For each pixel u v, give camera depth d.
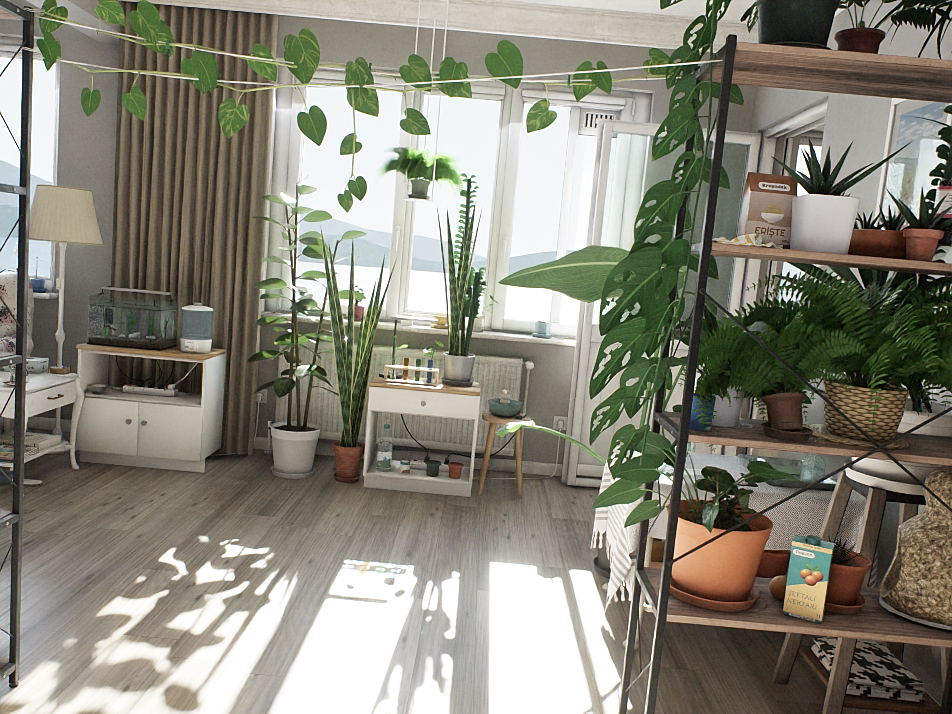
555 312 5.138
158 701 2.288
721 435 1.916
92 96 2.101
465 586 3.292
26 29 2.079
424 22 4.550
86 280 5.102
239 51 4.622
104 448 4.483
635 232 1.835
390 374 4.617
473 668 2.633
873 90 2.032
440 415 4.431
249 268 4.765
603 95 4.967
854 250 1.996
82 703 2.246
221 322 4.852
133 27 2.042
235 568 3.266
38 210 4.467
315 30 4.901
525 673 2.630
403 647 2.732
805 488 1.886
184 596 2.971
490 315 5.151
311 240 4.517
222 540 3.558
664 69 2.141
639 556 2.226
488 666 2.655
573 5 4.403
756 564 2.005
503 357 5.020
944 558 1.956
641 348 1.945
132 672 2.427
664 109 4.921
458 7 4.487
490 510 4.337
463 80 1.905
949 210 1.879
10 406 3.837
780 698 2.616
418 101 5.003
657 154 1.804
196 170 4.749
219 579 3.147
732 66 1.792
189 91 4.685
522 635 2.900
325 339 4.666
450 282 4.524
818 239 1.866
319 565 3.375
